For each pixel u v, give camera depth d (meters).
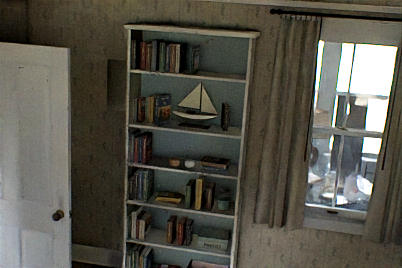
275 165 3.759
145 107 3.931
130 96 3.669
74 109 4.069
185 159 3.964
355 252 3.891
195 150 3.935
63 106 2.970
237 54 3.688
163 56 3.548
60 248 3.219
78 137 4.123
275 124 3.644
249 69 3.419
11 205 3.229
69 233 3.185
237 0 3.592
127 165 3.777
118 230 4.261
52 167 3.089
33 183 3.157
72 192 4.260
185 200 3.791
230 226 4.034
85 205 4.266
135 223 3.928
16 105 3.056
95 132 4.082
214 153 3.910
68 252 3.212
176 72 3.557
